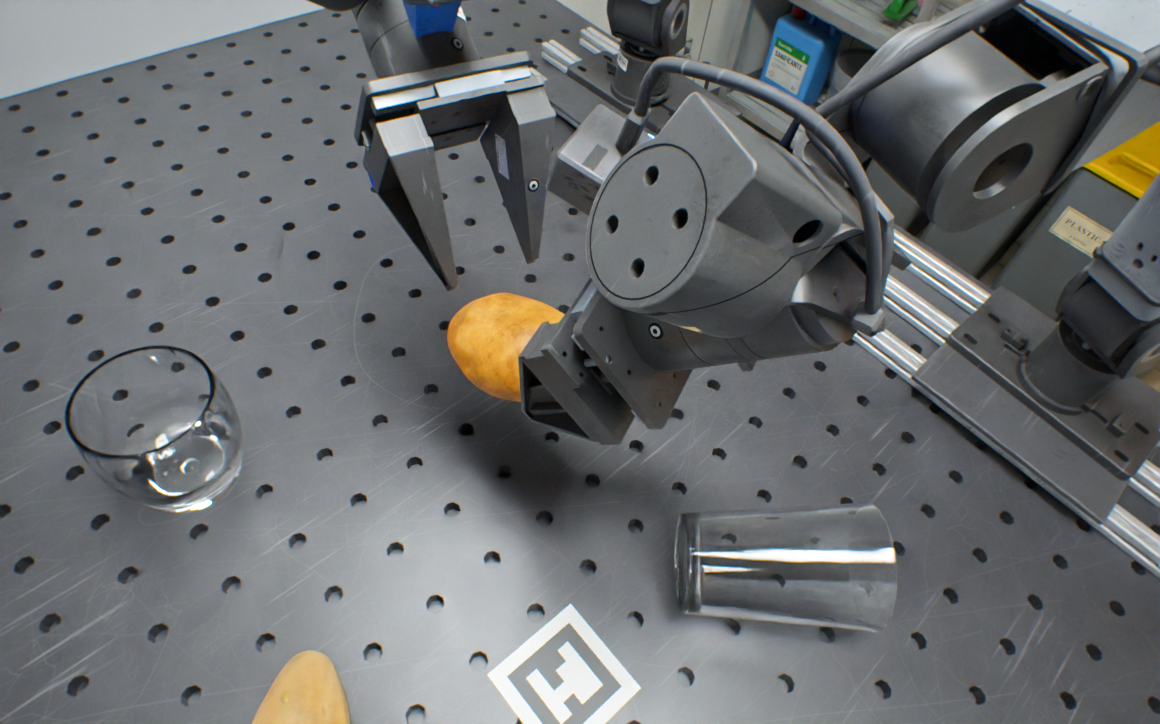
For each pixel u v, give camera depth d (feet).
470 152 2.526
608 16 2.408
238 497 1.626
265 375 1.884
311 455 1.715
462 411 1.845
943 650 1.597
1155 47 0.690
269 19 2.905
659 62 0.829
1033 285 5.488
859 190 0.754
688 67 0.804
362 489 1.677
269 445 1.718
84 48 2.502
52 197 2.152
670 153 0.737
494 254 2.218
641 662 1.506
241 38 2.824
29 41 2.369
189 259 2.059
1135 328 1.586
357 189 2.334
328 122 2.542
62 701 1.328
